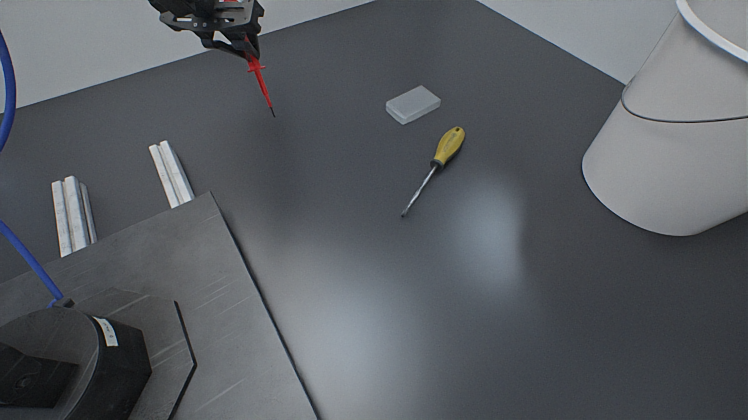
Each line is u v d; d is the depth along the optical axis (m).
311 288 0.437
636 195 0.463
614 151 0.472
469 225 0.496
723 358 0.393
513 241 0.481
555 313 0.422
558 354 0.394
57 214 0.464
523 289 0.440
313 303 0.426
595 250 0.474
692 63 0.346
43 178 0.540
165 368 0.340
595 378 0.379
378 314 0.419
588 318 0.418
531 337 0.405
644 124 0.415
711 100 0.339
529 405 0.364
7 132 0.254
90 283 0.401
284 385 0.341
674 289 0.442
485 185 0.540
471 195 0.528
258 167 0.558
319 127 0.616
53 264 0.415
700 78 0.341
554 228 0.494
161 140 0.592
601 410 0.361
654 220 0.471
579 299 0.432
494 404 0.364
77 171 0.549
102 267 0.413
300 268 0.454
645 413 0.360
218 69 0.718
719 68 0.323
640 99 0.419
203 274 0.409
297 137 0.600
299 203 0.516
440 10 0.880
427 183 0.541
